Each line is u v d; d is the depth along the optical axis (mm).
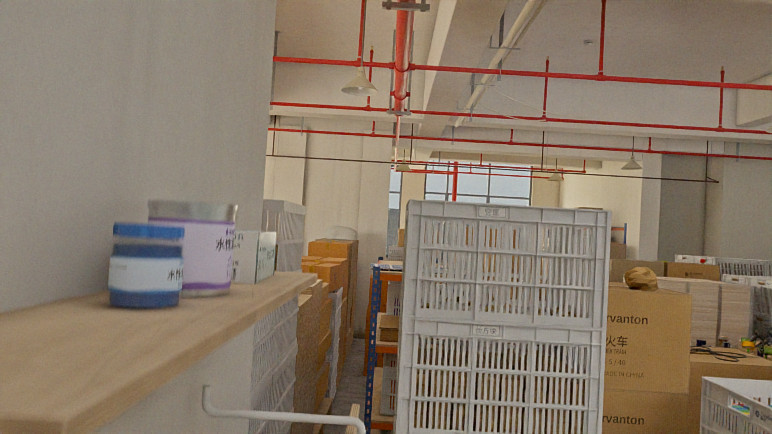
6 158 548
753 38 5981
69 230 662
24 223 580
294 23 6348
